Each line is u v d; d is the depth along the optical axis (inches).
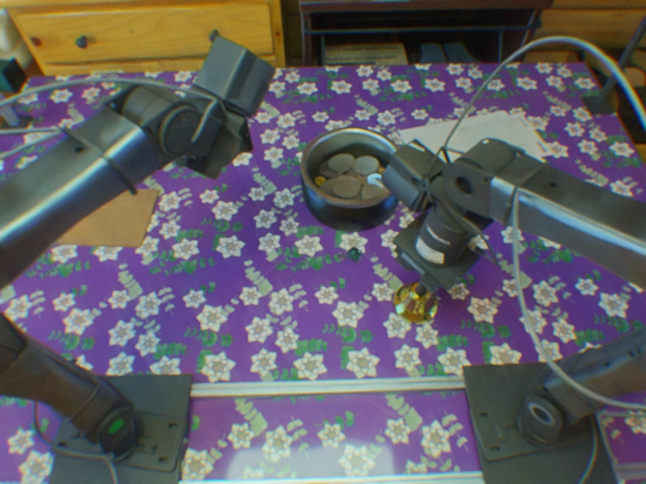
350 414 28.37
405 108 44.54
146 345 31.03
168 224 36.83
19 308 32.66
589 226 15.04
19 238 13.50
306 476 26.41
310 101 45.24
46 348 18.50
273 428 27.94
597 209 15.41
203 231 36.40
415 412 28.40
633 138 63.72
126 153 15.28
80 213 14.92
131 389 28.31
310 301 32.83
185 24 50.77
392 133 42.56
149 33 51.45
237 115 19.51
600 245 14.95
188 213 37.44
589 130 42.65
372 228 36.18
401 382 28.71
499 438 25.99
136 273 34.26
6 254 13.39
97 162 14.77
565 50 74.04
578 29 69.78
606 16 68.59
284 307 32.58
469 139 41.97
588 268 34.14
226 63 18.30
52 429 27.93
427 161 21.65
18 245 13.58
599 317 31.87
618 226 14.64
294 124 43.37
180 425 26.71
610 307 32.30
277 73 47.85
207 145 18.18
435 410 28.45
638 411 28.21
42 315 32.34
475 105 44.73
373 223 35.47
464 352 30.56
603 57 13.46
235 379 29.68
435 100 45.19
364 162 37.59
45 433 27.80
